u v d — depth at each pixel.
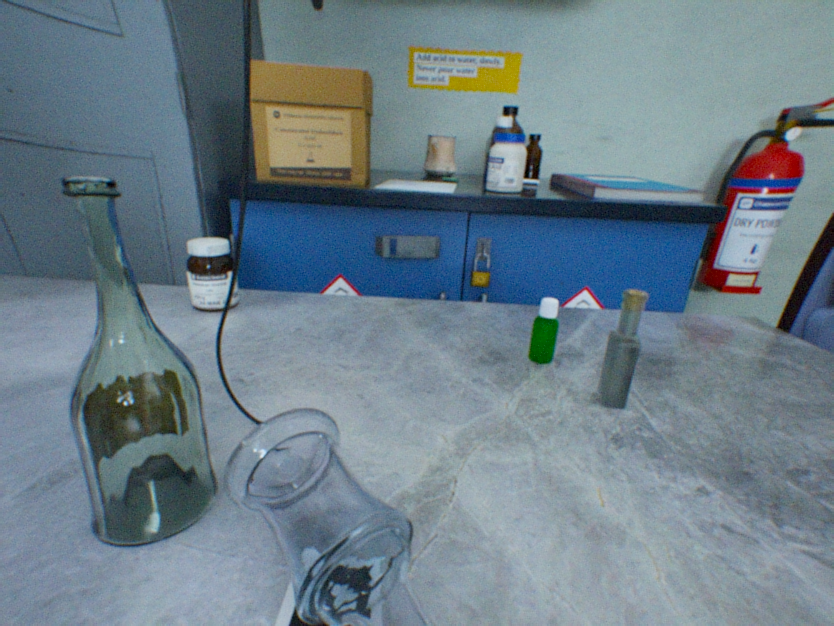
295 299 0.826
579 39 1.202
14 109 0.852
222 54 0.981
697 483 0.429
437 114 1.271
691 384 0.605
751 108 1.264
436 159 1.180
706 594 0.328
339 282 0.968
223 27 0.987
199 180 0.906
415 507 0.382
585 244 0.932
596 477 0.428
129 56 0.813
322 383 0.559
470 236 0.928
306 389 0.545
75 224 0.921
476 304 0.851
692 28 1.199
